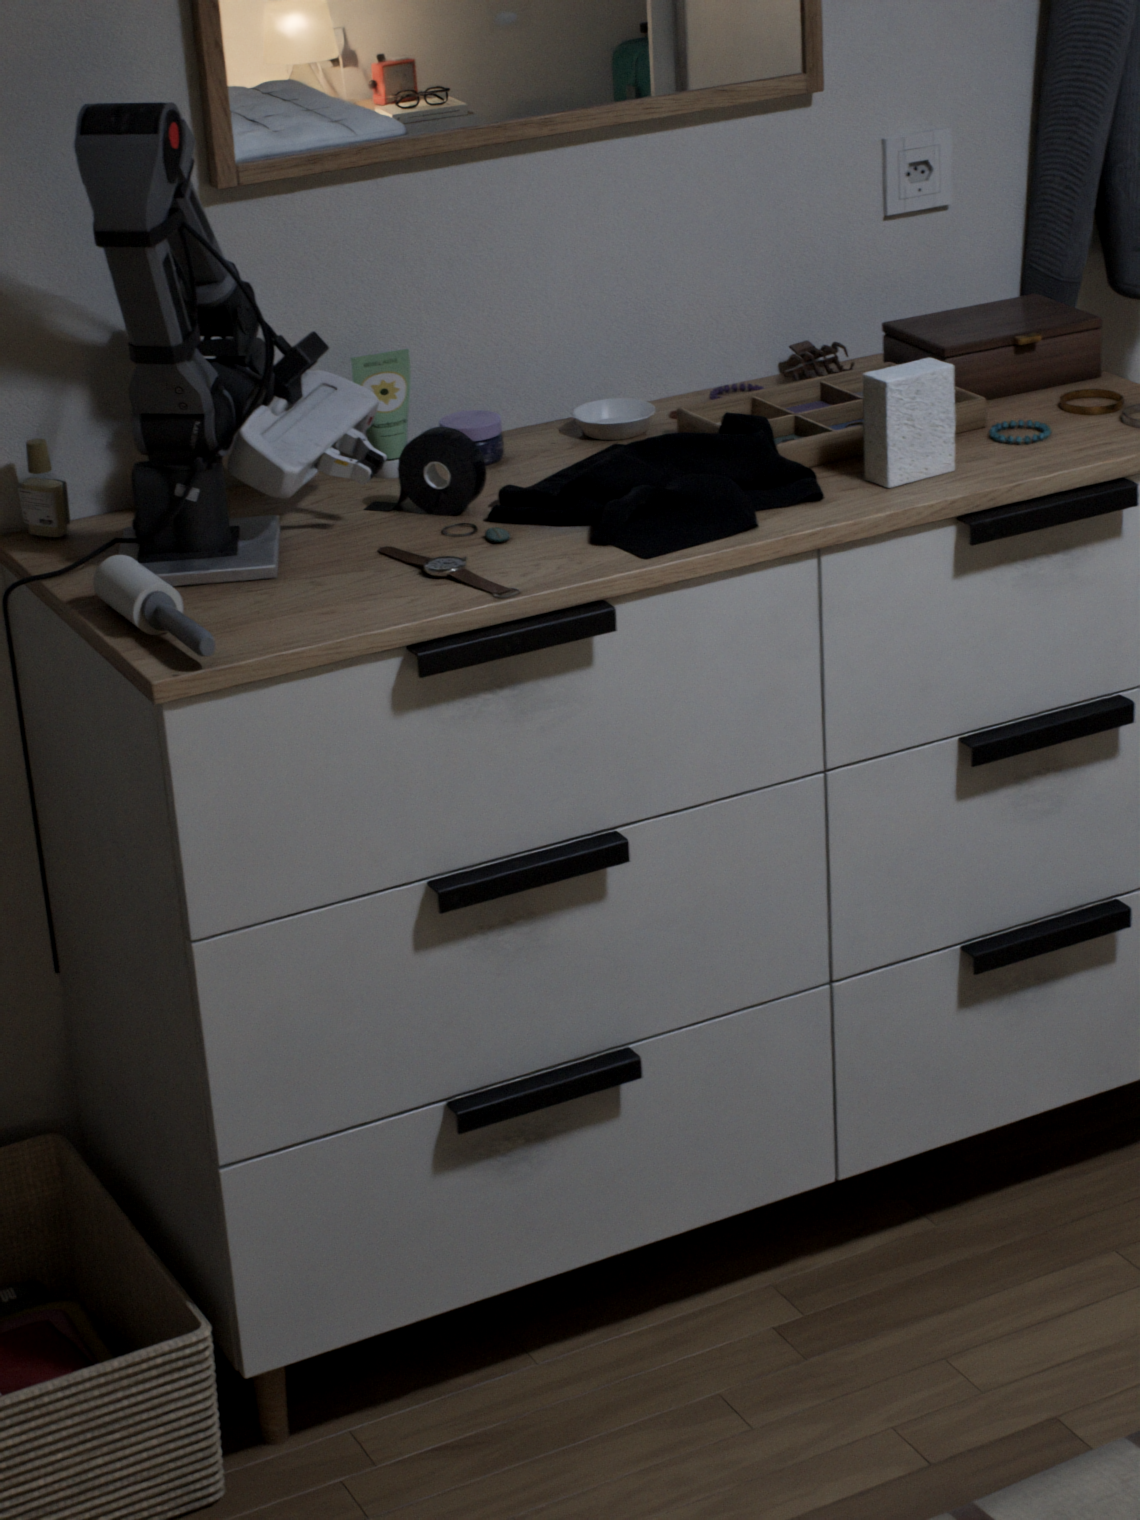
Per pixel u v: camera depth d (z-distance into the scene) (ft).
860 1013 10.021
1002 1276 10.330
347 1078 9.158
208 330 9.421
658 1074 9.710
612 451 10.112
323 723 8.712
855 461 9.859
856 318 10.961
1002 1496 9.181
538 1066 9.477
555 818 9.196
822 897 9.782
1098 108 10.660
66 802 9.690
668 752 9.310
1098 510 9.671
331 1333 9.448
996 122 10.961
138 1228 10.150
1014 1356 9.891
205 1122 9.054
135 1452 9.189
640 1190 9.835
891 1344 9.997
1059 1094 10.568
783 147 10.583
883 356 10.653
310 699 8.666
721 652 9.277
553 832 9.210
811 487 9.525
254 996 8.909
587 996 9.475
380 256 10.007
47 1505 9.110
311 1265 9.326
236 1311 9.255
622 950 9.479
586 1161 9.692
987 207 11.066
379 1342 10.192
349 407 9.541
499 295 10.259
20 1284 10.300
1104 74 10.600
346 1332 9.474
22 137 9.316
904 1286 10.310
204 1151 9.137
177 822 8.599
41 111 9.317
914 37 10.682
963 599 9.645
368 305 10.046
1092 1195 10.775
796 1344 10.031
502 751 9.027
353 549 9.345
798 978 9.848
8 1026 10.315
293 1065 9.053
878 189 10.822
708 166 10.469
